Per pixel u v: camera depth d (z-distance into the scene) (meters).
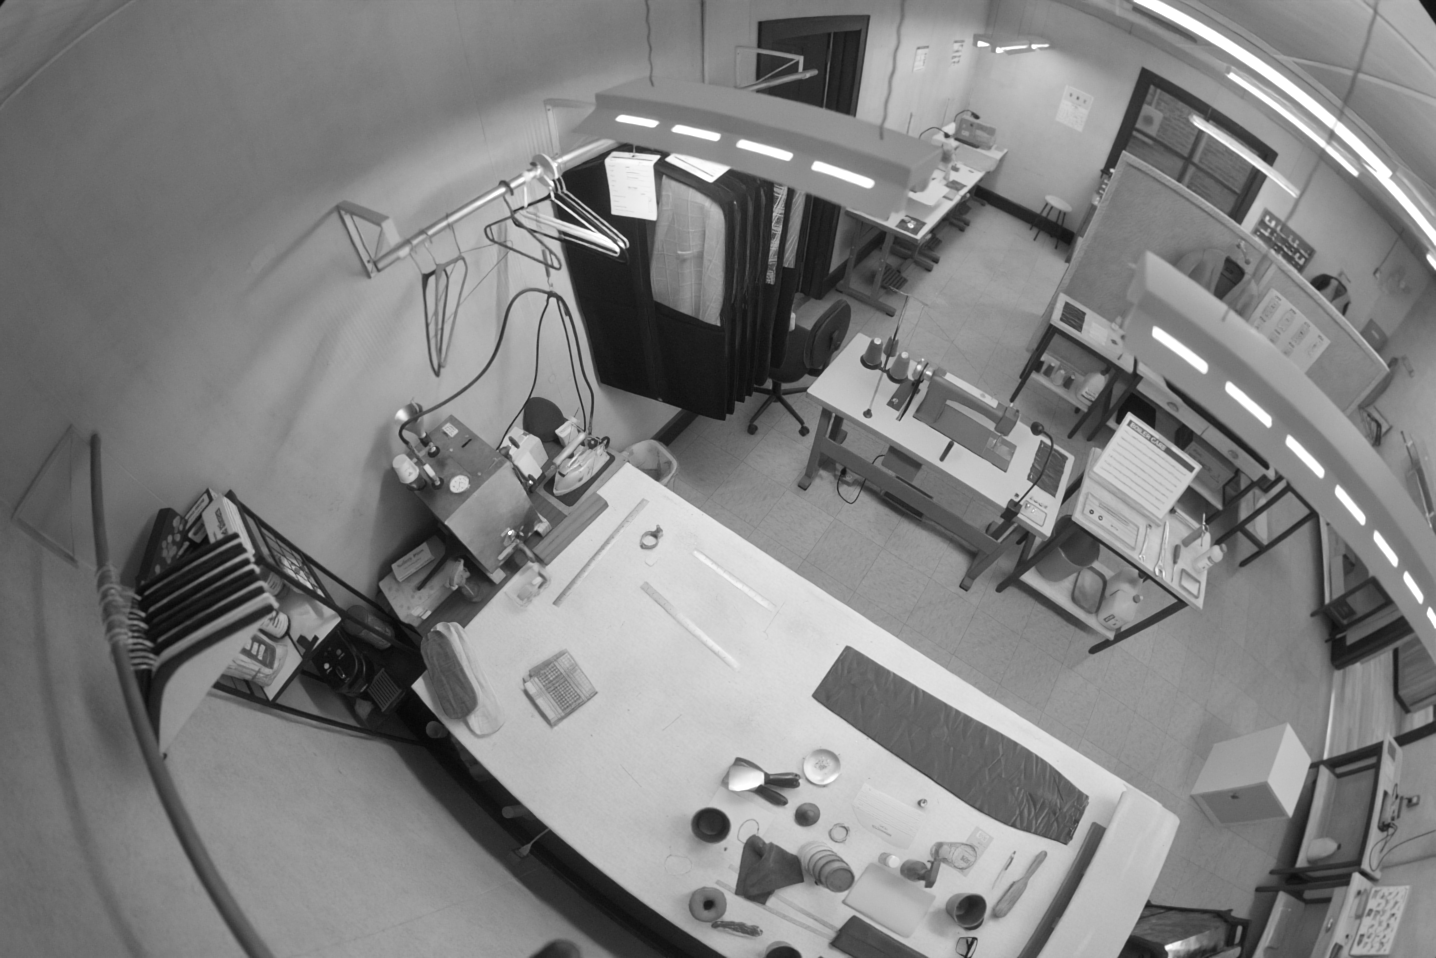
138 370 0.625
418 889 0.930
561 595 1.627
